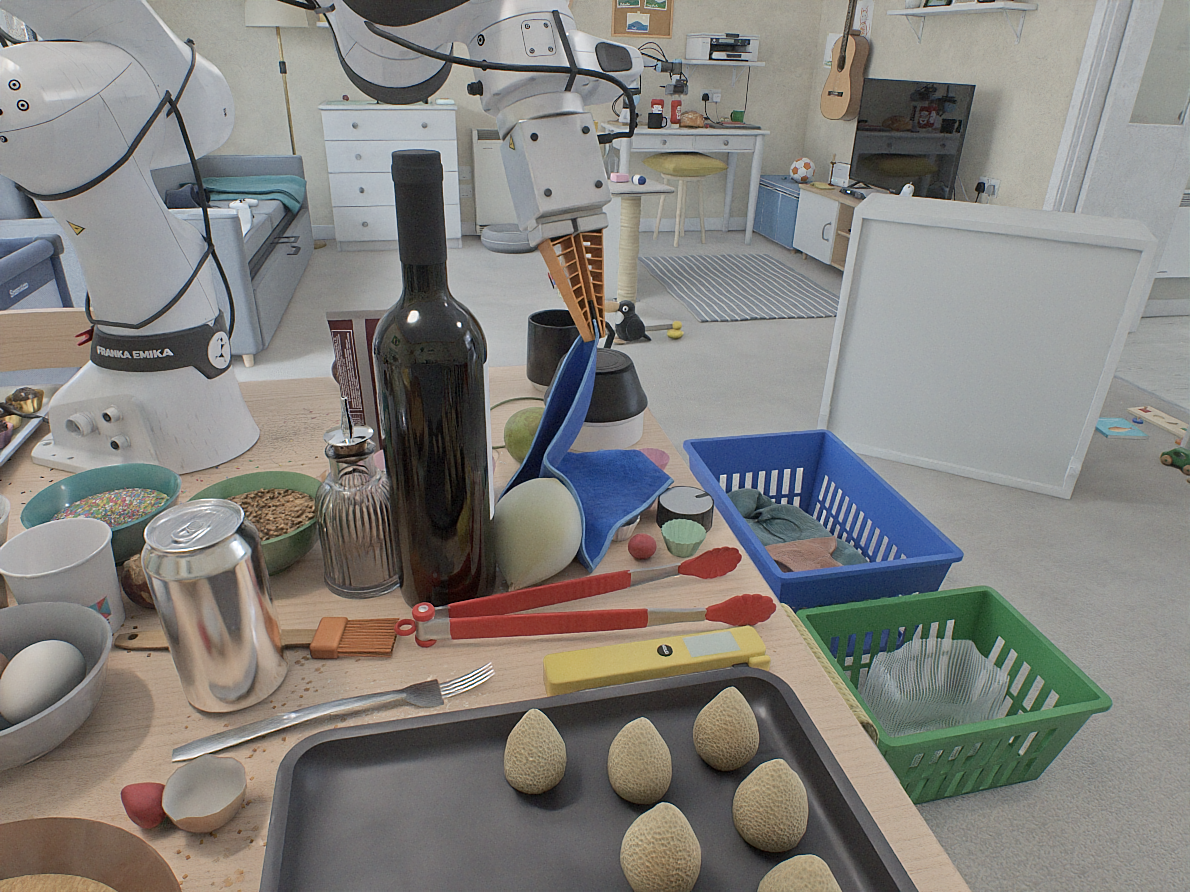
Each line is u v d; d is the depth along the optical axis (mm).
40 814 416
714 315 3738
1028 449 2248
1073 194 3321
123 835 358
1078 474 2186
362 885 386
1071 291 2035
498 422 883
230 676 466
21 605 489
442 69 650
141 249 671
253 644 468
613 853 406
